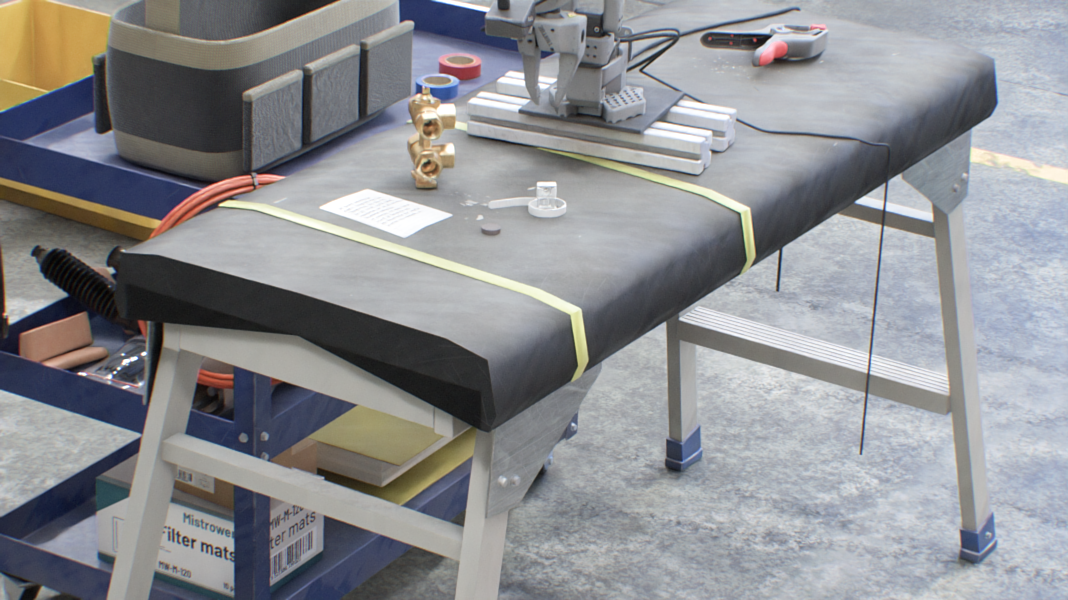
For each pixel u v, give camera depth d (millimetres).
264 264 2890
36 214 5040
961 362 3798
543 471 4173
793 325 4726
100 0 6206
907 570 3956
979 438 3905
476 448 2816
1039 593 3911
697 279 3039
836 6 6391
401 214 3024
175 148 3449
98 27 5320
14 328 3652
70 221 5017
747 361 4584
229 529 3596
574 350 2844
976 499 3938
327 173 3145
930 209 5246
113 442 4220
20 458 4159
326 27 3526
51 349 3661
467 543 2829
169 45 3399
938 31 6251
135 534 3039
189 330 2930
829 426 4373
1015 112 5771
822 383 4518
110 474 3696
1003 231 5159
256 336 2882
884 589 3903
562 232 2999
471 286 2866
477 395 2738
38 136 3597
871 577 3933
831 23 3717
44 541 3772
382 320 2772
